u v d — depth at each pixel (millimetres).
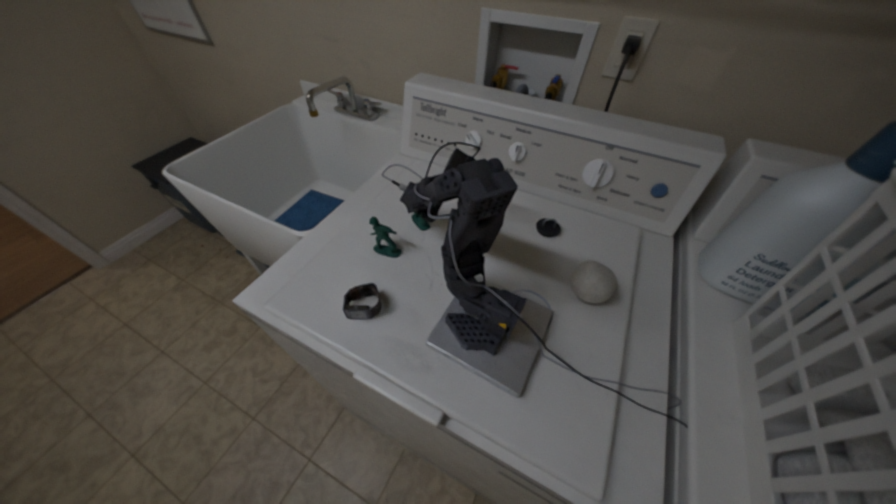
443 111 703
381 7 843
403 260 551
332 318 474
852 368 406
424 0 781
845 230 348
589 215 633
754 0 536
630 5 613
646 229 632
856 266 371
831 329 429
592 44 681
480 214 287
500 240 585
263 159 1104
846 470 319
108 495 1057
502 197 275
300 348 528
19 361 1354
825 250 364
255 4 1030
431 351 442
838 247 368
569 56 784
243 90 1381
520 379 401
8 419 1205
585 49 693
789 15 530
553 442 370
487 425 381
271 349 1401
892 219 298
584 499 350
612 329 467
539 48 803
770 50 568
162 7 1234
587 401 400
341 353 445
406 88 717
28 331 1446
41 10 1223
